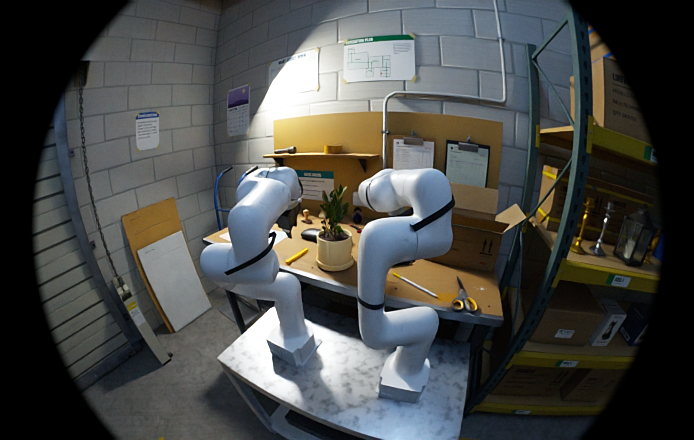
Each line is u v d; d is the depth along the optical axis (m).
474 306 0.647
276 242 1.098
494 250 0.785
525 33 0.652
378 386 0.535
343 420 0.447
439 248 0.396
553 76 0.680
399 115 1.116
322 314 0.849
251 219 0.359
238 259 0.380
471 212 1.001
